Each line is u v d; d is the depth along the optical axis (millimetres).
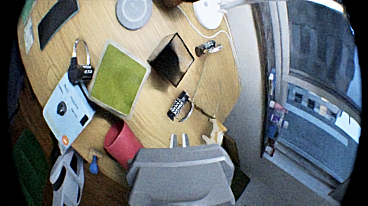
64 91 136
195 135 471
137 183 77
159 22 281
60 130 138
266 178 1057
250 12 323
